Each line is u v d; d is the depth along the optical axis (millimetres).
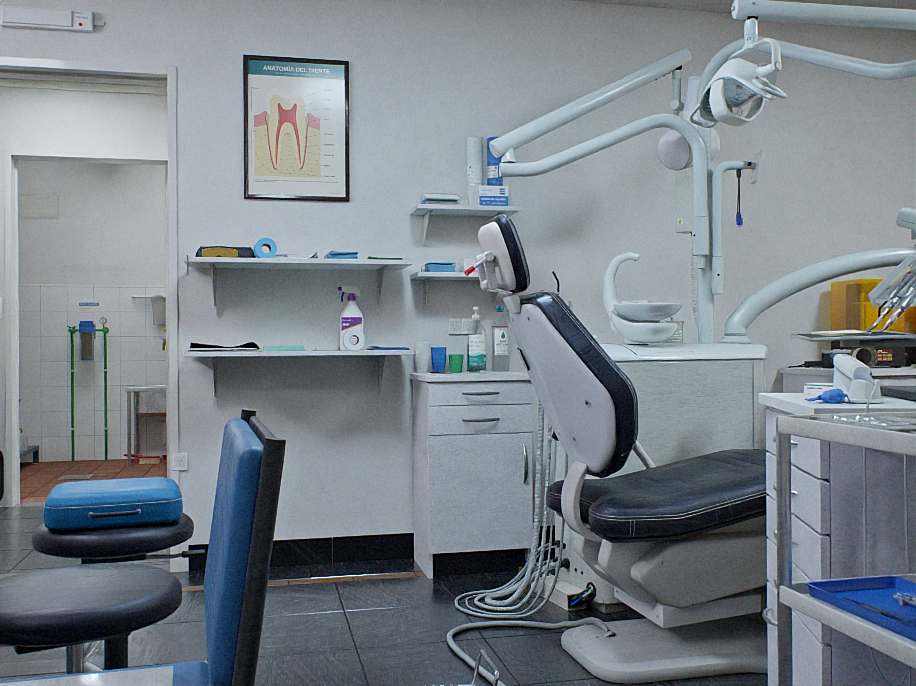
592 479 2843
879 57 4431
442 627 2957
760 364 3337
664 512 2430
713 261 3468
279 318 3798
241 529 922
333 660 2656
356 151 3871
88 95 5327
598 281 4109
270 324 3790
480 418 3565
